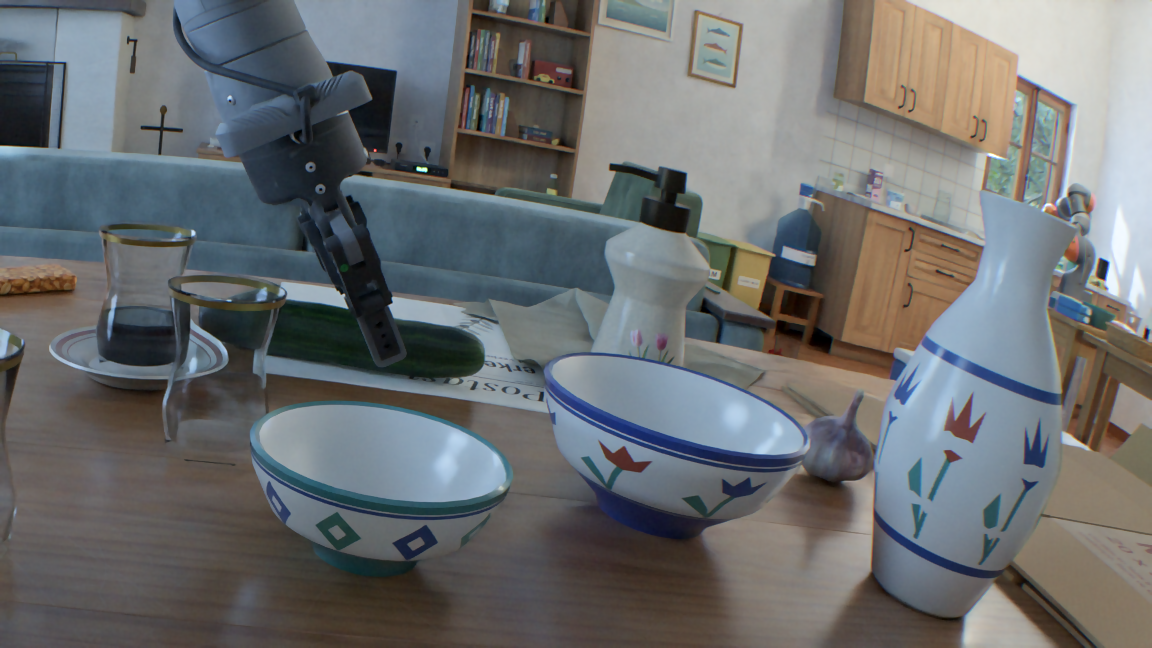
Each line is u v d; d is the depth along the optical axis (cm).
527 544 44.4
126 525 42.7
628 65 454.4
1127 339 225.4
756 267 462.7
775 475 40.9
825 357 453.4
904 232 422.2
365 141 461.2
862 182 465.9
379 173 488.6
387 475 45.0
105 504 44.4
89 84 431.9
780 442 46.6
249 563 40.6
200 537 42.3
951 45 392.8
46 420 53.0
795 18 429.9
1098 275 430.4
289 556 41.5
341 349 64.9
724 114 459.8
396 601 38.8
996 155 416.6
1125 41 376.8
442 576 41.0
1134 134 388.9
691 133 466.7
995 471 35.0
